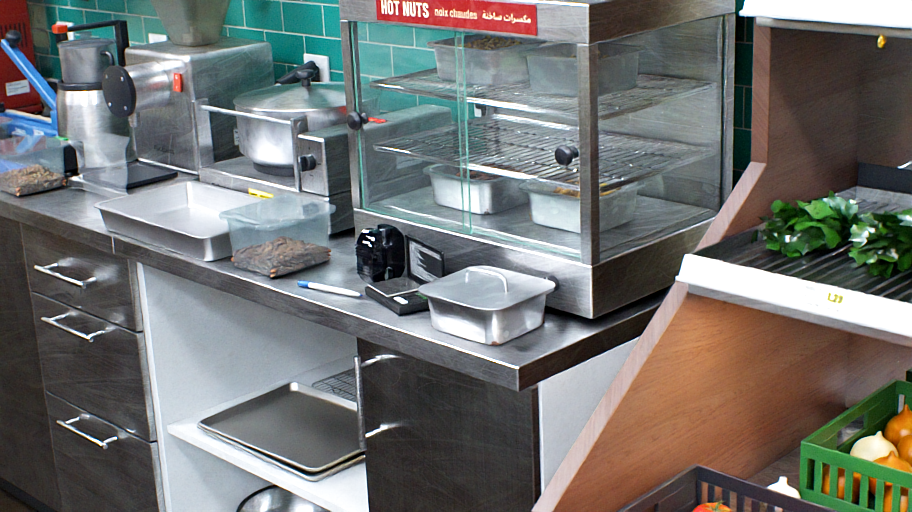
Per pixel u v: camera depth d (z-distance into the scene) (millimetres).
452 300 2067
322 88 2817
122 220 2694
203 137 2872
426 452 2226
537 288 2103
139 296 2801
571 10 1993
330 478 2612
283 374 3092
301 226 2690
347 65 2382
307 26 3142
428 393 2185
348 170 2634
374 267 2326
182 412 2909
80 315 2970
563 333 2101
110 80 3004
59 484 3263
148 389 2859
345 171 2629
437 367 2153
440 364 2099
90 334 2898
